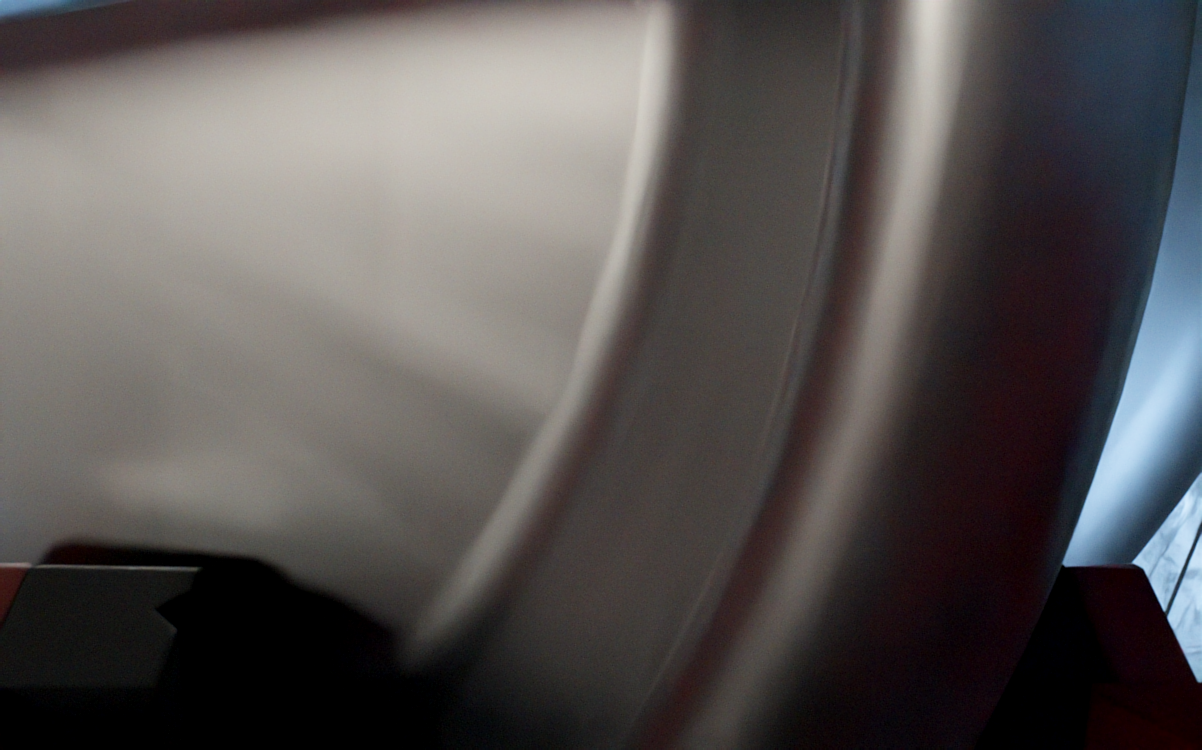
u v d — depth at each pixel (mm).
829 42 108
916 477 108
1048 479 109
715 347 121
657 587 121
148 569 136
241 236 135
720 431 119
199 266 136
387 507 138
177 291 137
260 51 131
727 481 116
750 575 112
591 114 129
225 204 134
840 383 108
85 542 143
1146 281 109
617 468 132
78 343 139
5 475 142
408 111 131
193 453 139
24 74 134
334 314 135
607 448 133
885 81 103
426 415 136
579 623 129
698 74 126
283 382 137
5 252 138
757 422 114
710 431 120
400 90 130
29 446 141
